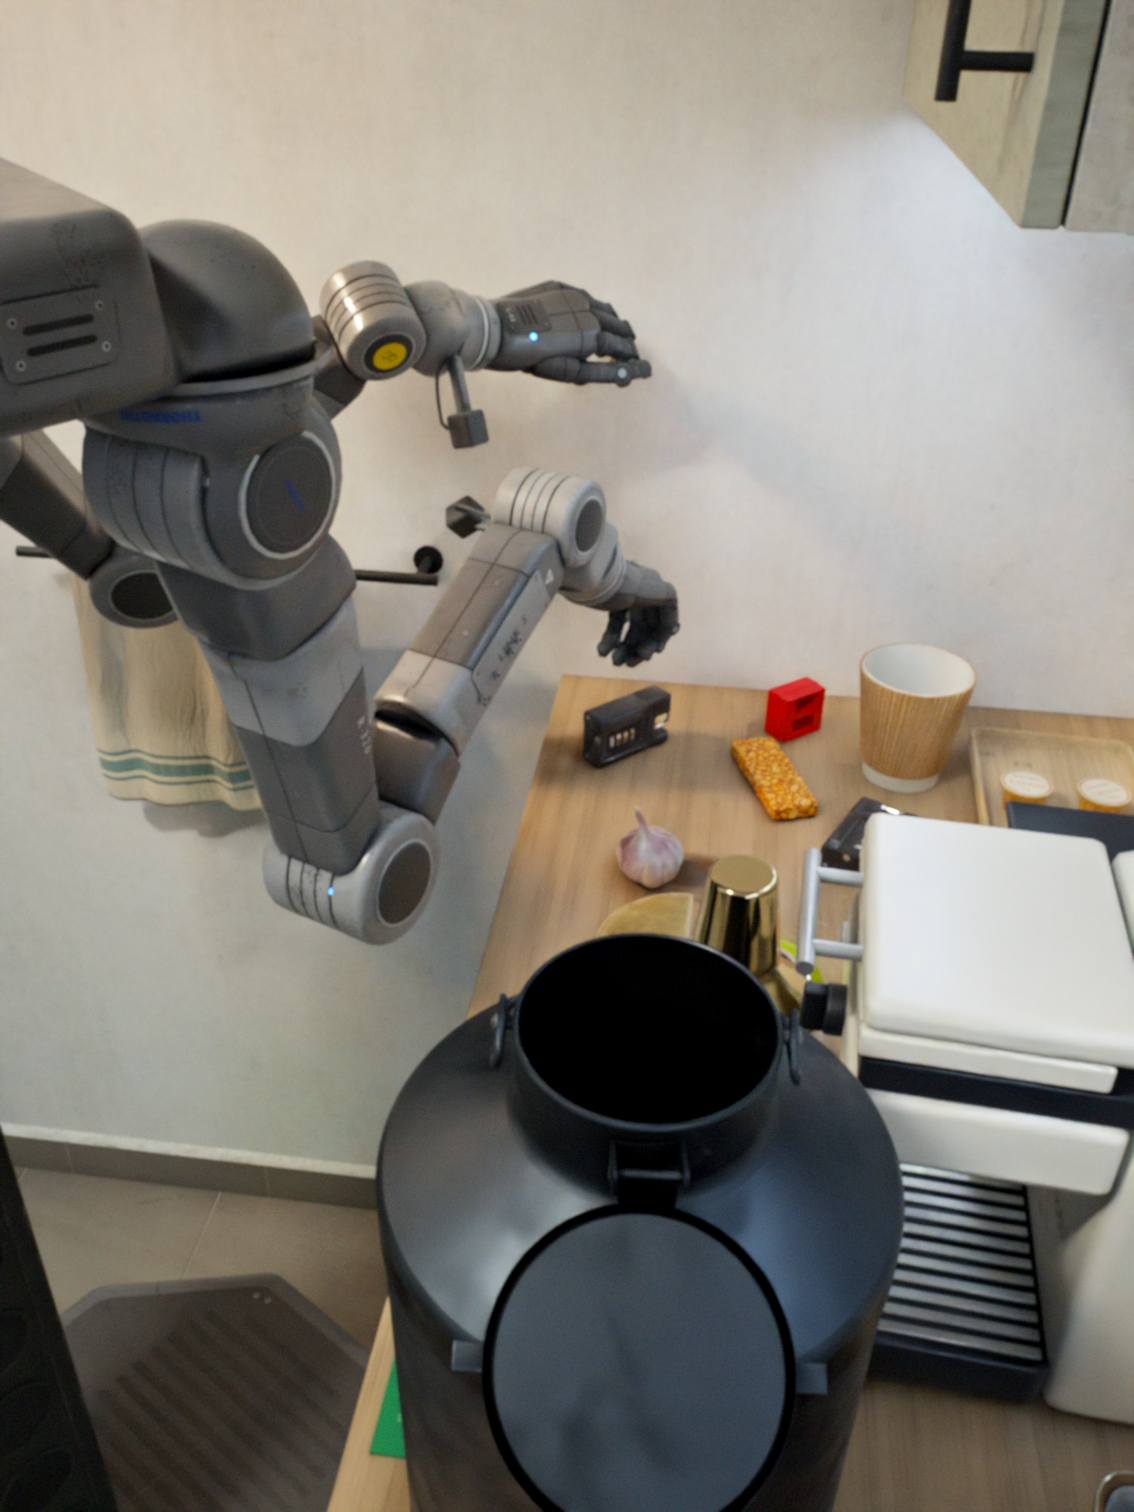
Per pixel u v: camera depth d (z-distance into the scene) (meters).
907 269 1.137
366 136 1.138
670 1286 0.418
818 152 1.098
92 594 1.090
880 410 1.204
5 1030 1.805
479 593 0.915
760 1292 0.417
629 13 1.063
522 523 0.952
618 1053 0.613
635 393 1.225
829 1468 0.507
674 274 1.165
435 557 1.337
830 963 1.003
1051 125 0.542
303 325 0.616
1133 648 1.294
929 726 1.156
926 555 1.272
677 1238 0.424
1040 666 1.317
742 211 1.130
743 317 1.176
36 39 1.131
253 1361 1.417
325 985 1.680
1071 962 0.590
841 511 1.260
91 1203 1.892
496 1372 0.408
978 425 1.200
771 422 1.223
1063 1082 0.566
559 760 1.244
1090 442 1.195
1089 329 1.144
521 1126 0.470
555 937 1.024
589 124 1.110
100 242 0.517
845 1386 0.471
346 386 1.012
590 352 1.087
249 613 0.675
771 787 1.182
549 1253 0.423
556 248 1.166
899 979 0.579
